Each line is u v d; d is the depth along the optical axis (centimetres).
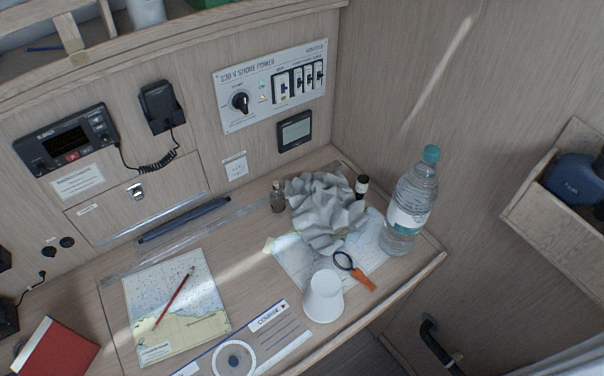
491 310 69.6
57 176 56.1
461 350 86.6
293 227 81.5
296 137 89.7
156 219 79.4
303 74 77.5
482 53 48.1
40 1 35.9
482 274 68.3
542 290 54.6
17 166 49.6
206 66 62.3
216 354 59.4
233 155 82.1
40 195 55.8
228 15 55.1
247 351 60.0
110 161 61.9
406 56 62.6
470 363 84.8
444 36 52.9
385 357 130.9
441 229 75.3
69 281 69.3
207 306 66.4
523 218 43.3
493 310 69.0
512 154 51.0
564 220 37.3
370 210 84.8
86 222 66.6
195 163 76.1
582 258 36.3
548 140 44.1
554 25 36.2
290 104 81.4
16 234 56.6
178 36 52.1
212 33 55.6
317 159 98.2
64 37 41.1
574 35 34.4
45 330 44.7
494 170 55.6
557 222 38.4
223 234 80.0
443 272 80.9
